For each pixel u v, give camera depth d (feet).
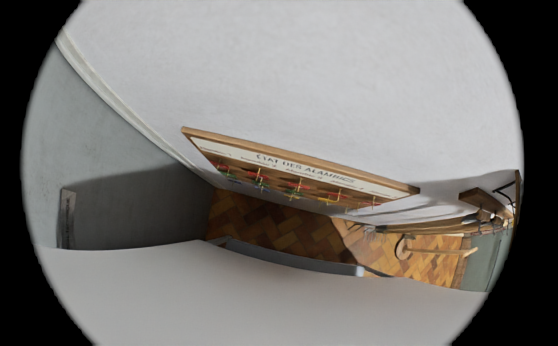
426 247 5.410
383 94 0.689
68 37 0.328
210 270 1.784
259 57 0.711
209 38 0.637
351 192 2.143
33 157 0.413
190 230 4.447
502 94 0.192
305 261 4.830
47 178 0.651
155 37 0.623
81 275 0.450
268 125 1.292
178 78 0.955
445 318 0.590
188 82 0.984
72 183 1.052
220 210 5.923
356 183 1.762
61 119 0.783
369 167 1.472
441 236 5.469
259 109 1.123
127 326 0.381
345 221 5.816
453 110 0.532
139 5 0.401
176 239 3.681
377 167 1.421
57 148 0.790
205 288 1.280
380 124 0.897
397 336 0.662
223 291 1.346
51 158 0.708
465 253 2.104
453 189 1.254
